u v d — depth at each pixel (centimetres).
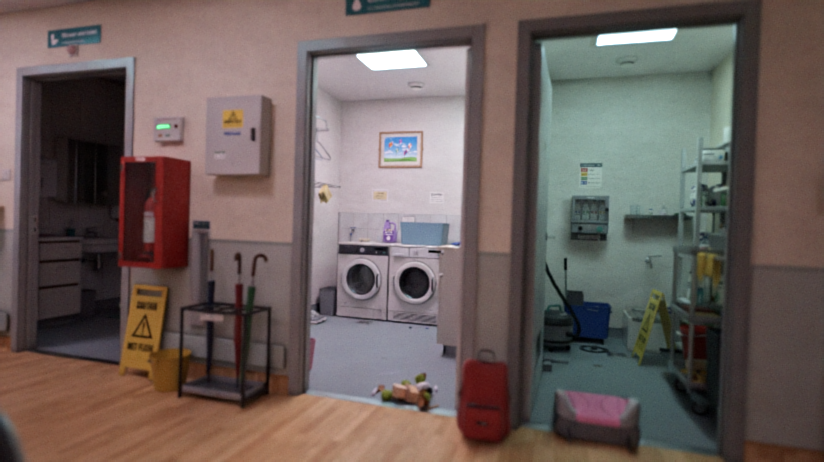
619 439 237.6
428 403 281.0
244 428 245.3
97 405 268.9
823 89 213.9
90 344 394.1
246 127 291.0
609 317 445.0
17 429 236.2
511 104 254.6
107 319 490.1
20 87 361.4
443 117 565.1
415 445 232.4
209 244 312.2
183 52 318.0
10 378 308.1
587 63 437.6
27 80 363.9
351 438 237.8
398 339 444.1
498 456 223.9
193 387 281.9
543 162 297.5
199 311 279.6
